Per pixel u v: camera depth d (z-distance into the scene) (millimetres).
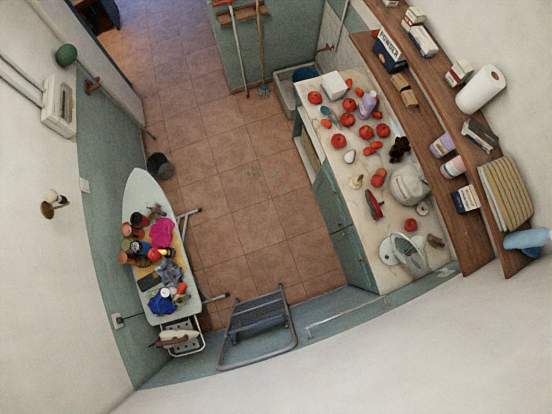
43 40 1086
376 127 1662
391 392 559
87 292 1094
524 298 629
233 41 2042
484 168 864
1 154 740
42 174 1002
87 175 1418
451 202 1197
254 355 1262
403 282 1507
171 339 1354
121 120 2165
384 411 494
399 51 1165
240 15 1708
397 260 1505
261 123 2687
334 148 1674
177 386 1071
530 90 684
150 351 1424
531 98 694
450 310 871
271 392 799
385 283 1507
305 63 2658
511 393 327
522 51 643
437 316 880
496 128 926
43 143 1046
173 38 2948
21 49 881
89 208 1350
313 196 2536
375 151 1672
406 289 1412
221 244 2444
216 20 1764
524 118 761
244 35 2017
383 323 1069
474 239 1159
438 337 724
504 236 863
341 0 1667
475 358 514
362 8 1489
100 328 1079
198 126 2682
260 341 1492
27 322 664
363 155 1665
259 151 2625
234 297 2349
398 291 1445
